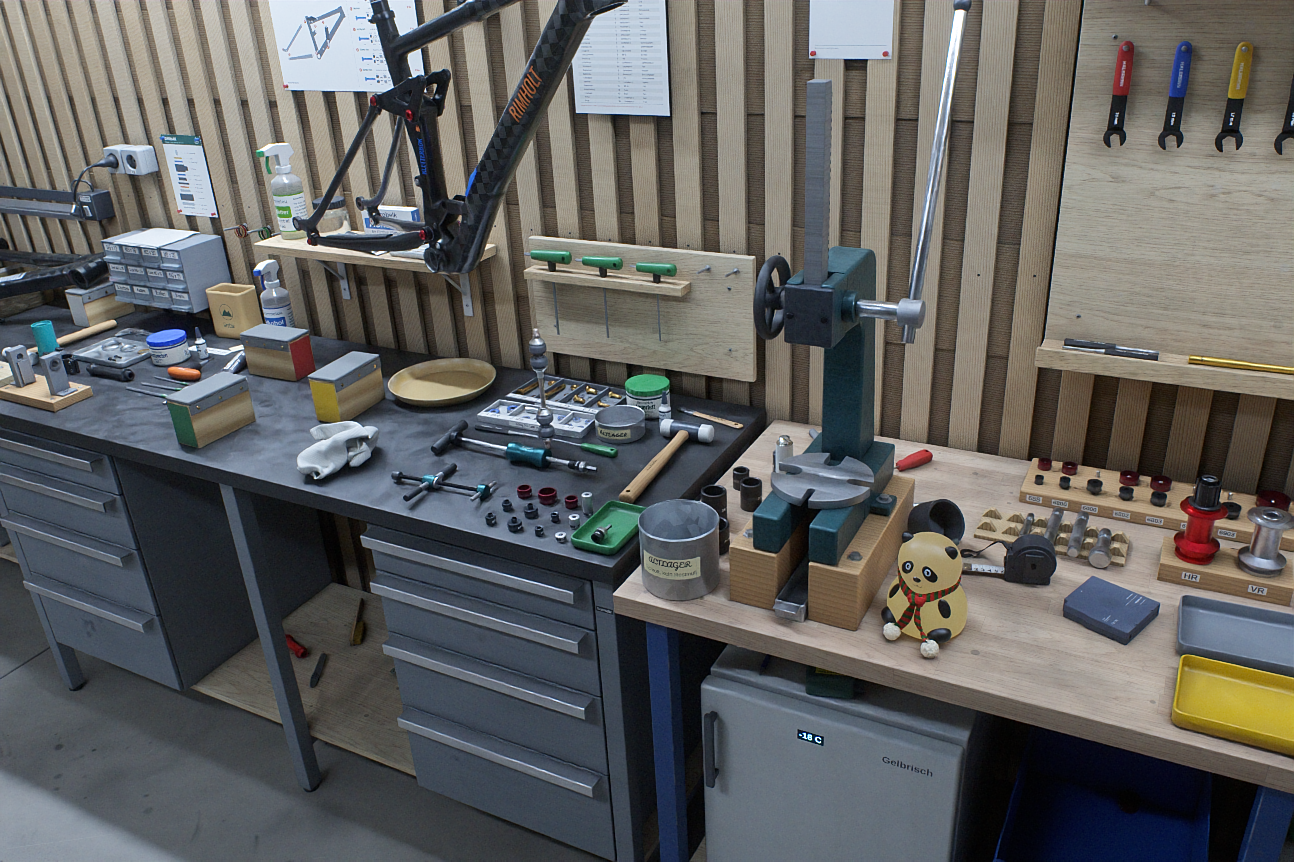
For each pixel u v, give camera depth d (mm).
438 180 1940
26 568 2717
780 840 1831
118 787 2554
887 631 1480
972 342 1919
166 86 2613
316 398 2207
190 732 2725
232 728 2732
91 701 2858
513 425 2152
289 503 2827
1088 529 1691
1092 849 1821
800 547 1627
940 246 1873
